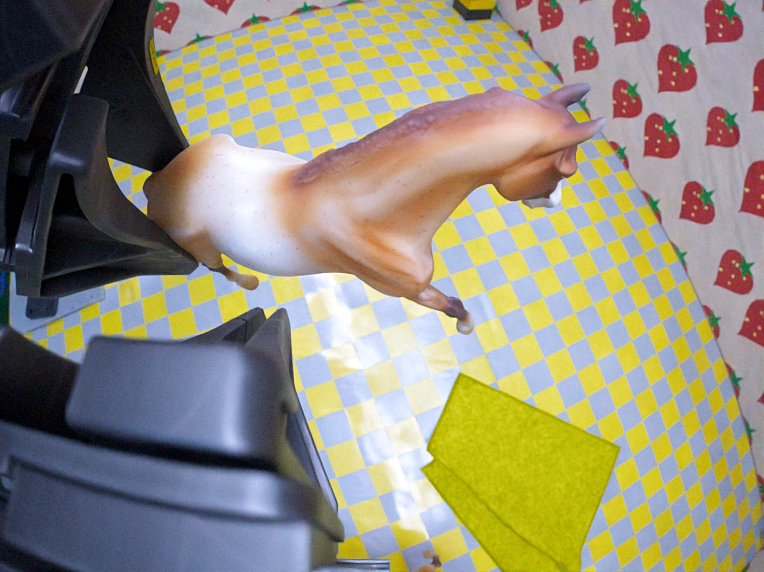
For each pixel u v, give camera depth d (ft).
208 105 1.999
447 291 1.675
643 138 1.771
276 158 0.473
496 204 1.841
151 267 0.521
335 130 1.950
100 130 0.226
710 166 1.405
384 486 1.392
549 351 1.603
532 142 0.292
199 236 0.461
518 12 2.259
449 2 2.490
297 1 2.237
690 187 1.576
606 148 2.041
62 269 0.368
